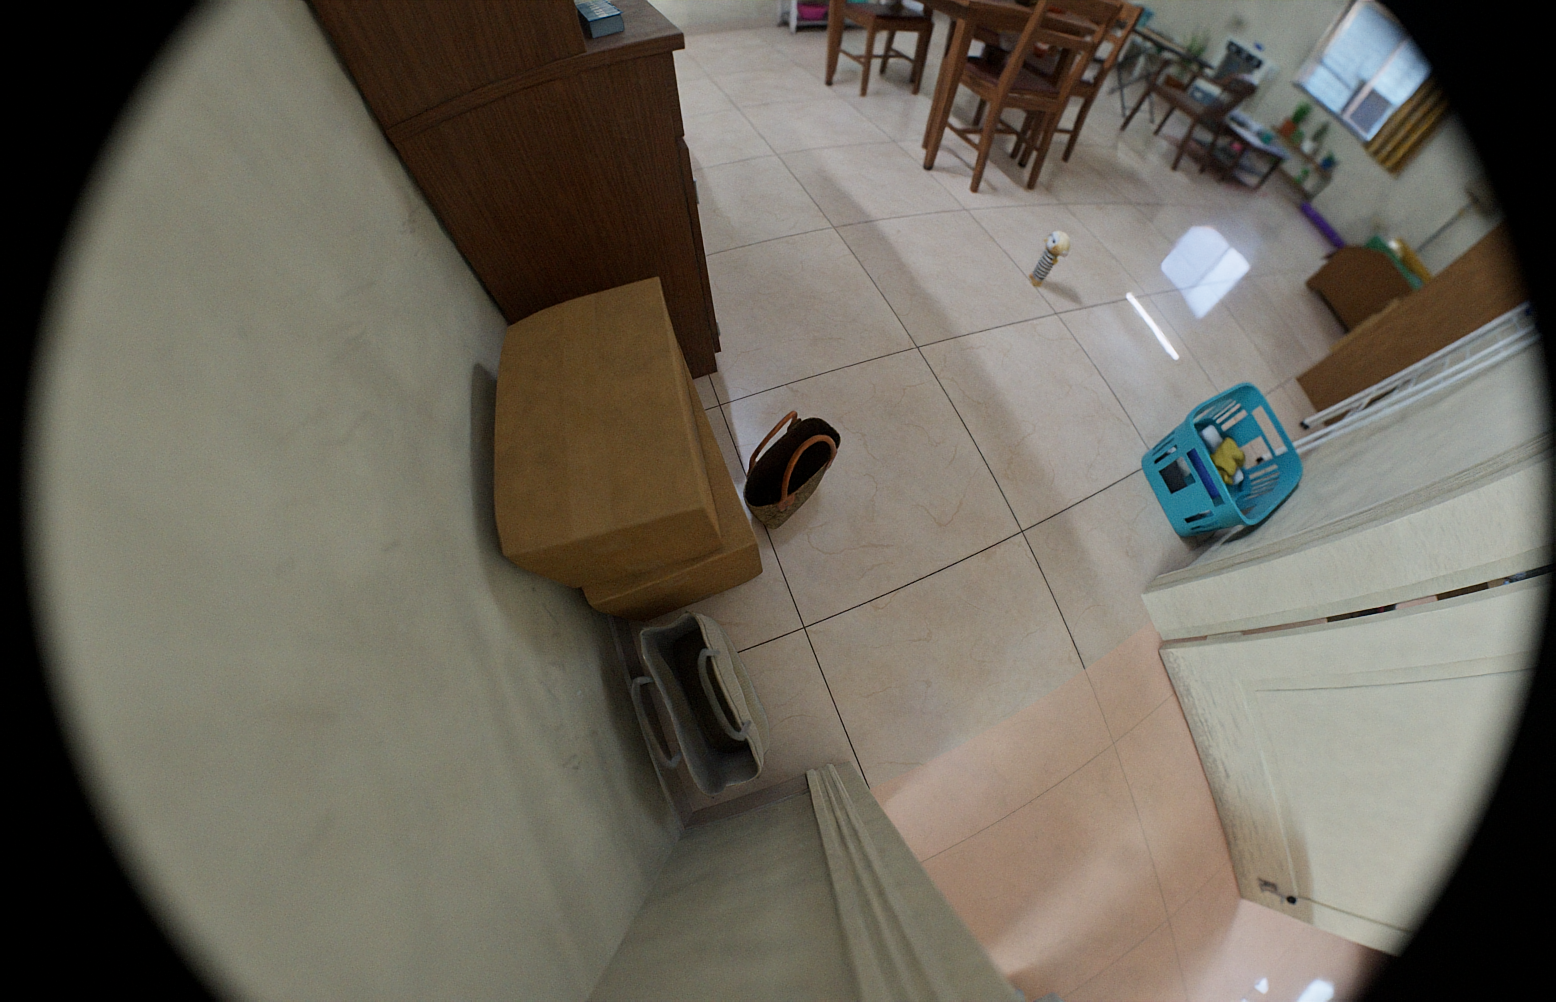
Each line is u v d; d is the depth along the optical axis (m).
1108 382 1.221
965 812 0.791
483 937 0.202
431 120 0.371
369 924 0.131
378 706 0.232
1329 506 0.578
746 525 0.693
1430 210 1.156
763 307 1.270
